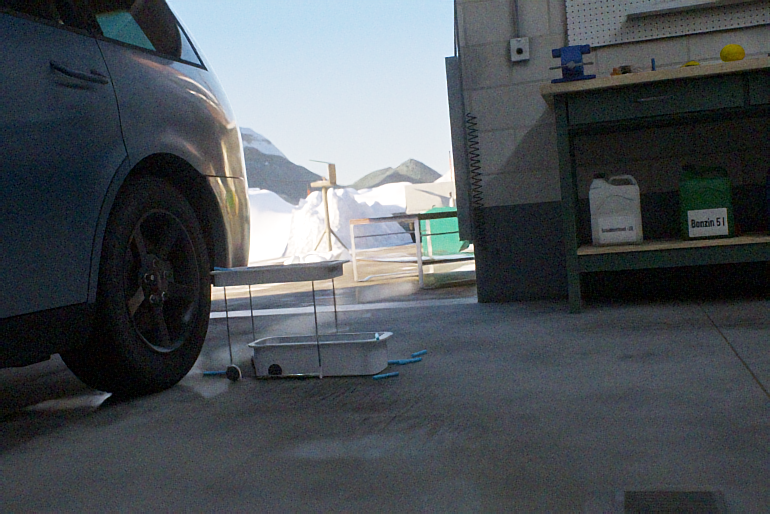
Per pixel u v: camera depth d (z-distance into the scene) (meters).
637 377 2.090
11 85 1.869
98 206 2.131
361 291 5.242
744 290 3.643
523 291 3.978
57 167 1.994
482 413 1.859
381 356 2.459
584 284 3.828
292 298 5.166
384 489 1.398
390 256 5.989
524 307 3.711
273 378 2.497
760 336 2.508
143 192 2.400
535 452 1.533
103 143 2.182
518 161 3.948
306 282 6.461
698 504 1.203
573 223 3.347
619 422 1.688
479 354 2.614
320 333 3.429
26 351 1.934
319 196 13.060
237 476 1.544
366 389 2.228
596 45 3.800
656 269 3.812
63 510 1.433
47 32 2.066
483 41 3.958
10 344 1.864
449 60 3.966
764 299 3.305
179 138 2.561
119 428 2.019
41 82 1.973
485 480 1.400
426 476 1.448
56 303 1.992
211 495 1.445
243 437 1.828
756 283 3.703
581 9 3.808
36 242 1.914
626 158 3.818
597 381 2.084
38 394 2.577
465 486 1.378
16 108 1.875
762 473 1.319
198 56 2.926
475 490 1.355
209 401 2.248
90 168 2.119
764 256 3.176
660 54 3.752
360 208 13.426
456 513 1.259
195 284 2.674
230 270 2.515
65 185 2.019
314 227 12.322
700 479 1.316
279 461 1.618
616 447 1.521
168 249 2.562
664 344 2.512
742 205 3.699
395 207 14.619
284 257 11.760
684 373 2.089
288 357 2.478
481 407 1.916
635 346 2.520
